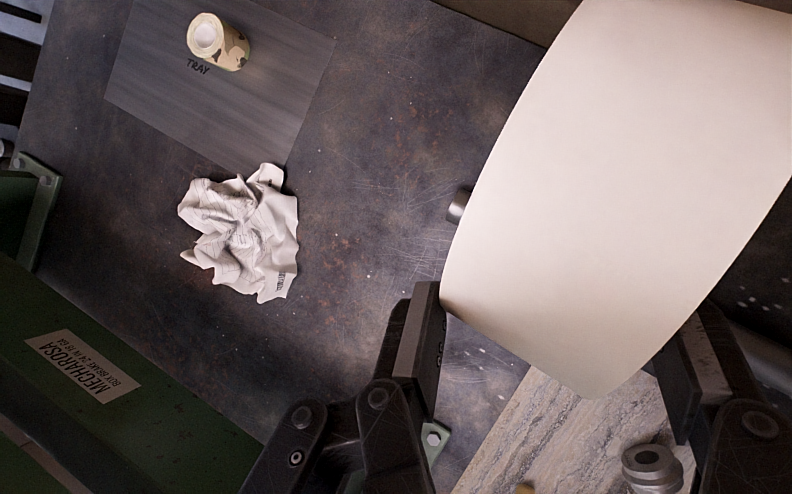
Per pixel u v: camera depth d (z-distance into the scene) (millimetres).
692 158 79
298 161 522
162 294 603
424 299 125
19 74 1424
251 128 536
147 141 586
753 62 82
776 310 394
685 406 91
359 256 510
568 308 96
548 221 91
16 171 626
